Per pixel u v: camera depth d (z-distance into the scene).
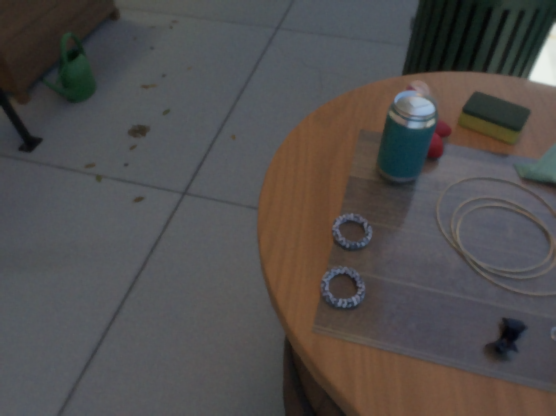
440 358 0.492
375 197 0.652
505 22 1.570
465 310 0.531
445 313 0.529
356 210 0.636
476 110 0.739
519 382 0.474
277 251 0.591
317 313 0.529
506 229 0.612
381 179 0.677
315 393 0.749
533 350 0.498
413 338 0.508
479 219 0.624
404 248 0.592
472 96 0.765
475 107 0.744
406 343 0.504
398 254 0.585
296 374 0.811
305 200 0.651
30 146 2.142
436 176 0.681
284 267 0.574
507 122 0.718
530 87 0.840
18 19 2.235
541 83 0.849
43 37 2.420
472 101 0.755
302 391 0.791
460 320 0.522
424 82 0.851
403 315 0.527
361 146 0.727
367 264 0.575
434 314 0.528
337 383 0.476
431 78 0.860
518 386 0.473
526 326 0.503
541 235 0.605
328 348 0.502
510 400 0.463
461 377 0.480
